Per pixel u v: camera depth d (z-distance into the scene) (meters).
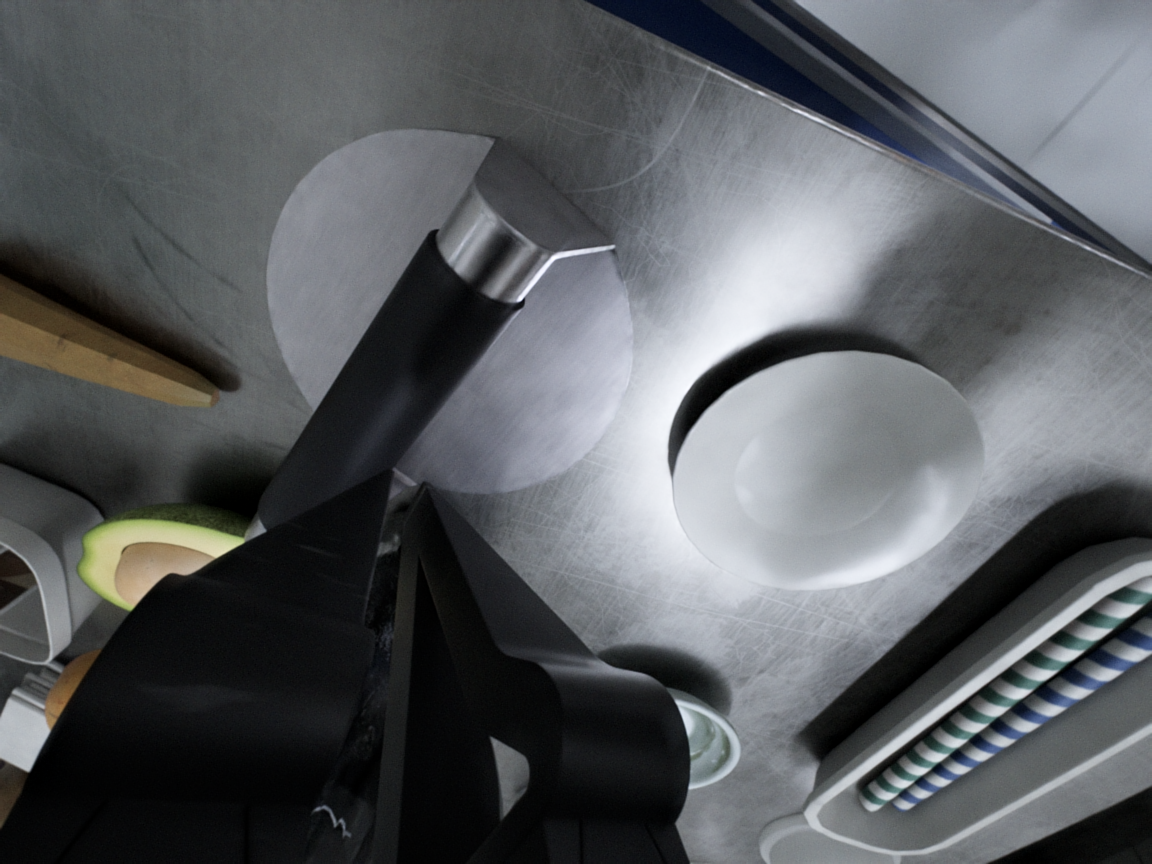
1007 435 0.199
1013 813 0.322
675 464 0.209
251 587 0.057
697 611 0.269
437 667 0.092
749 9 0.568
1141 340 0.176
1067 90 0.233
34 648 0.305
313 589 0.063
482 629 0.074
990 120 0.242
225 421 0.246
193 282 0.211
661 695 0.067
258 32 0.164
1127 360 0.179
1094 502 0.208
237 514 0.258
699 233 0.177
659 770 0.060
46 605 0.267
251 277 0.206
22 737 0.384
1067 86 0.232
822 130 0.157
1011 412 0.194
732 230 0.175
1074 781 0.299
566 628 0.084
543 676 0.060
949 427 0.188
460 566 0.087
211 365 0.231
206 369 0.232
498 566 0.094
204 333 0.223
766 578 0.234
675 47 0.152
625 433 0.220
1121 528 0.212
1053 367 0.184
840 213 0.168
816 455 0.207
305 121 0.175
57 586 0.268
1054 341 0.179
